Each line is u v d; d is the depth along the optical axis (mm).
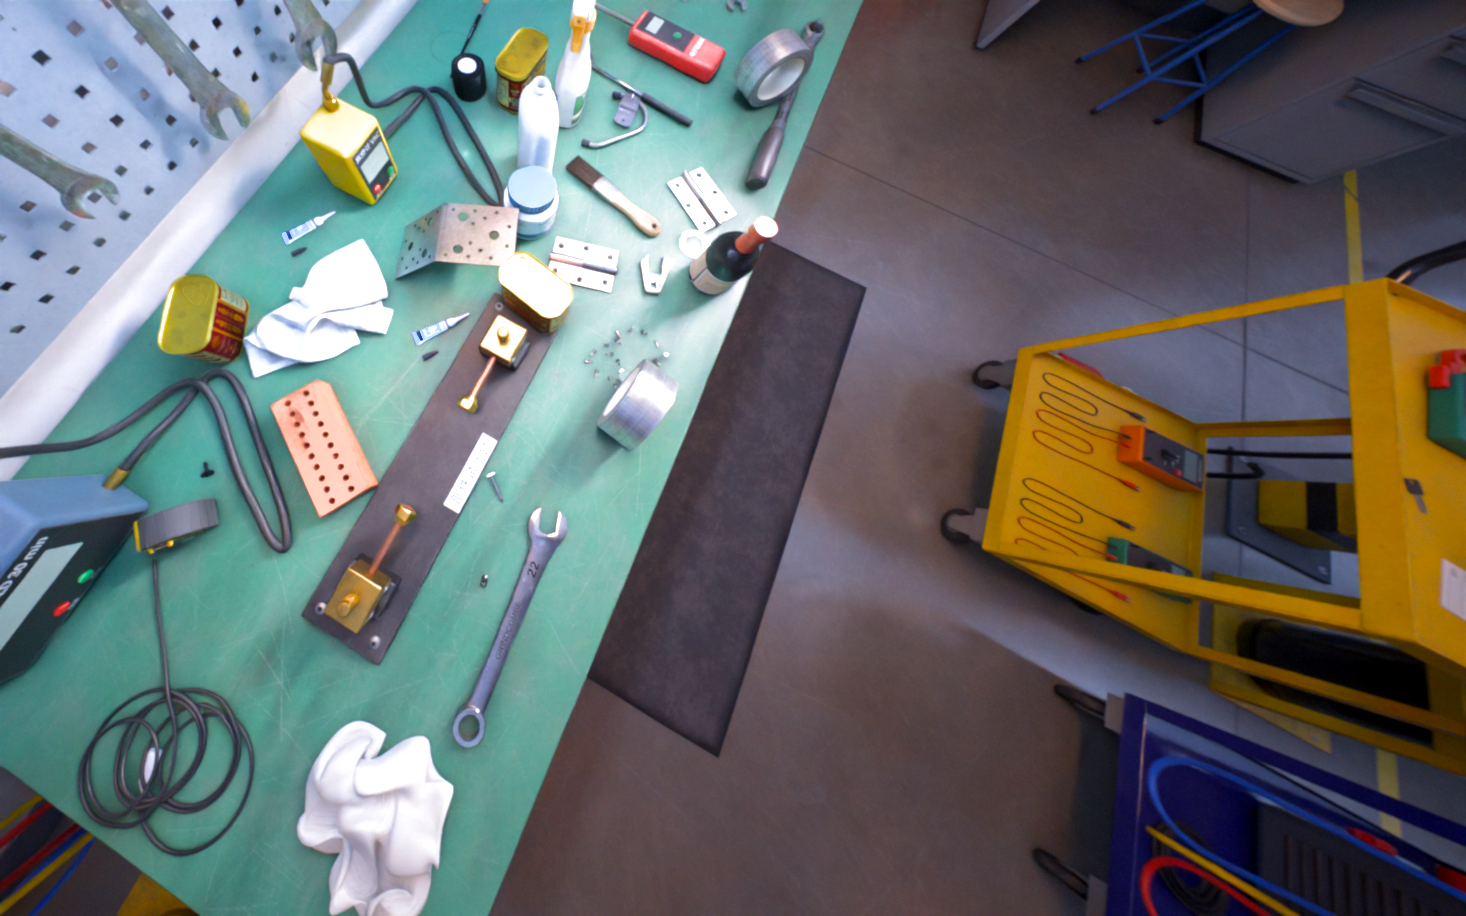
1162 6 2021
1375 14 1507
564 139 751
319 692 511
